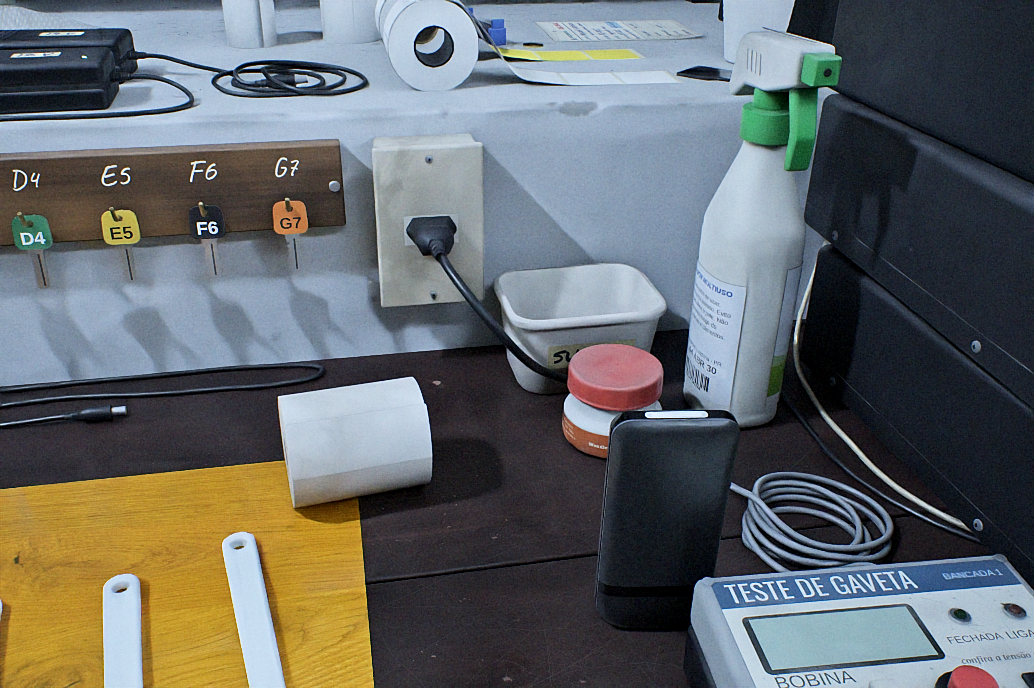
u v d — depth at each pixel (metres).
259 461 0.596
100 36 0.696
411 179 0.628
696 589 0.415
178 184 0.626
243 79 0.722
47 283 0.624
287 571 0.506
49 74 0.618
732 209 0.572
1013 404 0.488
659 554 0.439
